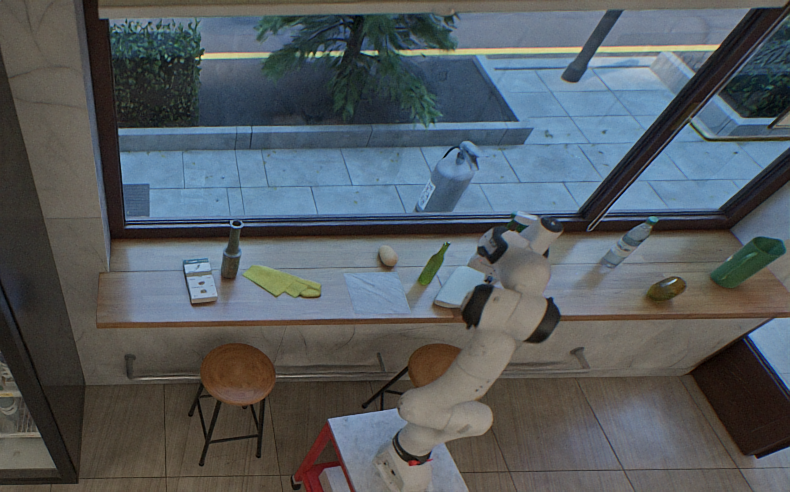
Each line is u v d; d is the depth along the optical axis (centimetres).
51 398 181.4
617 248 190.8
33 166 159.0
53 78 136.3
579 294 190.1
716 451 247.0
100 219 177.1
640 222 204.1
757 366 238.9
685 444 249.1
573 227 205.9
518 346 246.2
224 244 206.0
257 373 203.7
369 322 187.2
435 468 174.1
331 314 186.4
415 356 207.1
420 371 203.3
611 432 252.9
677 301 187.9
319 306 188.4
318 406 262.4
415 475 164.2
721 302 187.4
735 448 247.7
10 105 135.9
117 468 245.8
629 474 241.4
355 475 173.1
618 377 269.7
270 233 206.9
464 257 200.7
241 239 207.3
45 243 175.8
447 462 175.2
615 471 242.3
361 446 178.7
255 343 241.6
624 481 239.6
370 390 267.1
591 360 257.5
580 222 203.8
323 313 186.7
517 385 267.8
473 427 141.9
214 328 231.2
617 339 242.1
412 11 136.5
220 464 246.3
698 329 236.0
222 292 192.5
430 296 190.4
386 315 185.9
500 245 139.7
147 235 207.0
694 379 268.5
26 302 149.0
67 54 131.2
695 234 206.1
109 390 268.9
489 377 128.6
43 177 162.4
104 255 191.8
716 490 236.9
